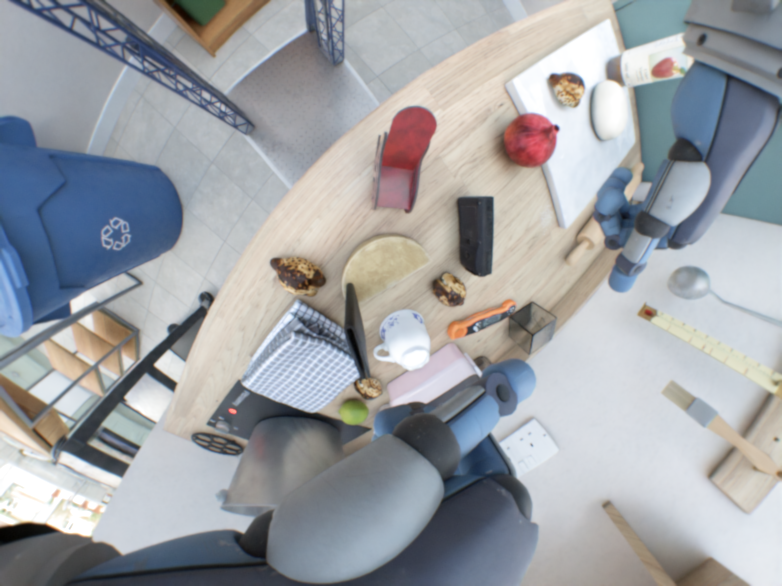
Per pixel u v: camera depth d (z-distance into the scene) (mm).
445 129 202
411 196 201
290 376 240
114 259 411
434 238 270
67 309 287
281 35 500
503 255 315
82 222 250
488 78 175
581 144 226
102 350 670
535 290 383
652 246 60
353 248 250
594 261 405
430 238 269
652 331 235
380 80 732
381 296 293
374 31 585
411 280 293
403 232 256
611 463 177
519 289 366
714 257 165
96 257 326
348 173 206
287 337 207
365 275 242
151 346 1017
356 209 228
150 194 524
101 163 298
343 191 214
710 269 168
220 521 272
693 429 108
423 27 604
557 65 156
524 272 347
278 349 207
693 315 177
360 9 507
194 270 918
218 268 964
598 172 260
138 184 459
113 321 778
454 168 229
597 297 369
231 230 899
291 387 250
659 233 53
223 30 370
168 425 323
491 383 50
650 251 62
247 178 806
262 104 552
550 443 268
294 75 528
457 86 177
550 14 122
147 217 526
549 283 387
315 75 550
